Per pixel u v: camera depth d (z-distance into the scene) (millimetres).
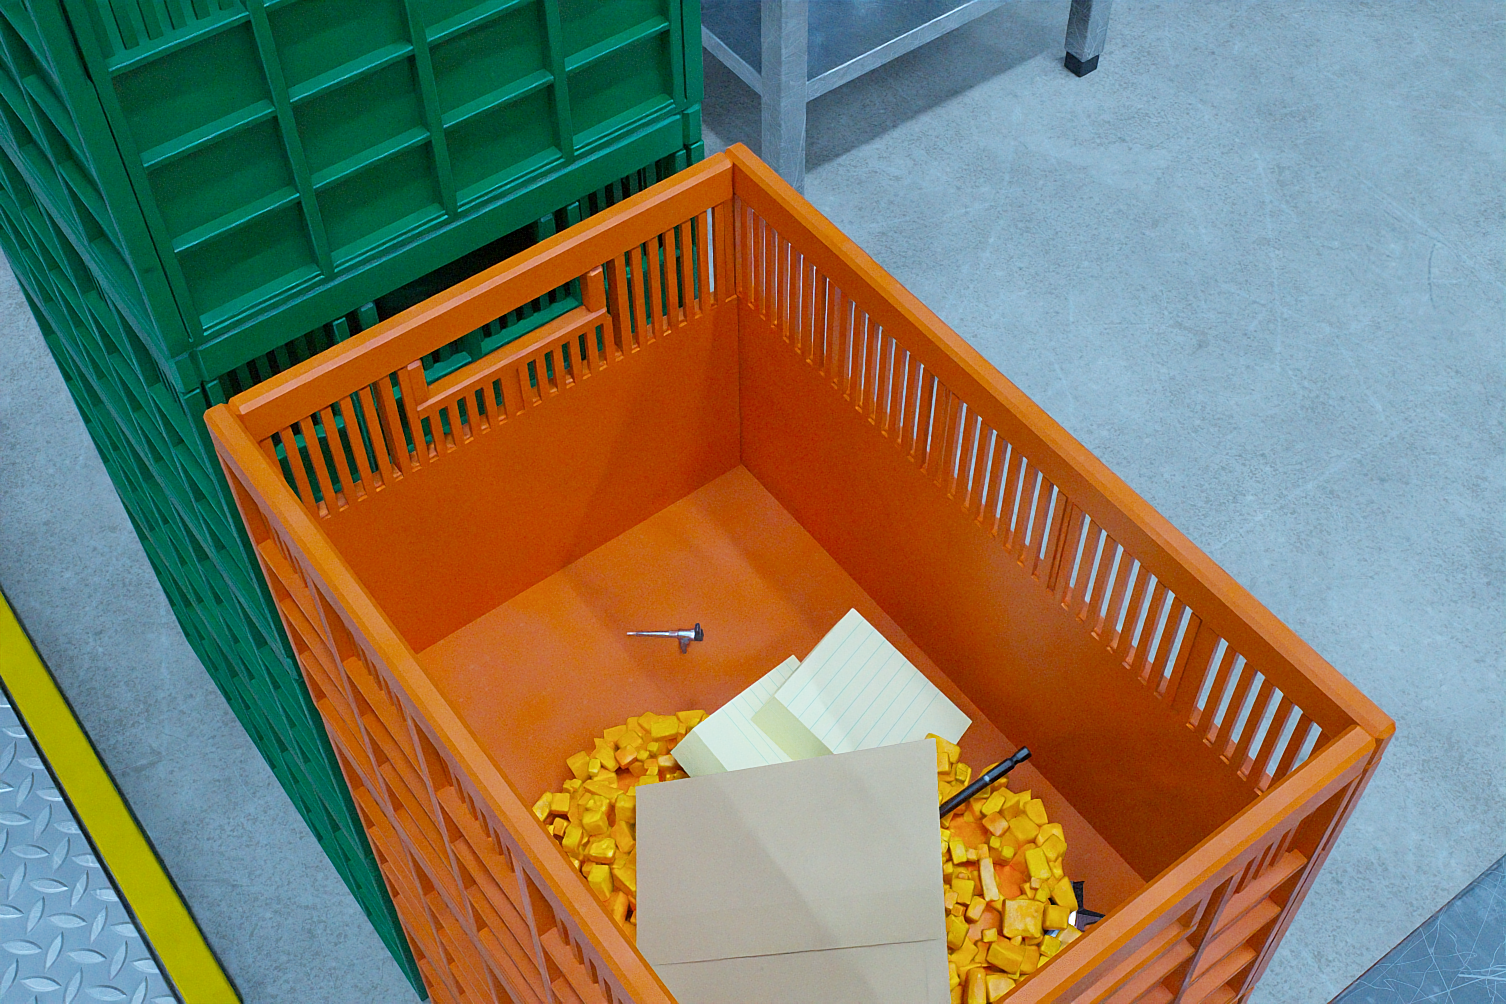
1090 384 2099
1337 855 1722
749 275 1098
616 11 986
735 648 1161
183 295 913
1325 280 2202
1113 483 882
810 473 1166
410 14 887
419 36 899
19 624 1845
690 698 1137
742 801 993
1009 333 2151
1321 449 2035
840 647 1070
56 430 2066
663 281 1169
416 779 972
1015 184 2314
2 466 2033
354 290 987
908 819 928
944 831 961
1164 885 749
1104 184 2313
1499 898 727
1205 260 2225
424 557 1096
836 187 2313
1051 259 2228
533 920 839
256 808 1761
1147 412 2072
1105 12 2372
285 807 1761
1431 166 2330
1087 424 2061
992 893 945
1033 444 914
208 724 1821
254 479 889
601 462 1148
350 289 985
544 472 1116
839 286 1003
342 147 928
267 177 910
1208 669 887
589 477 1151
